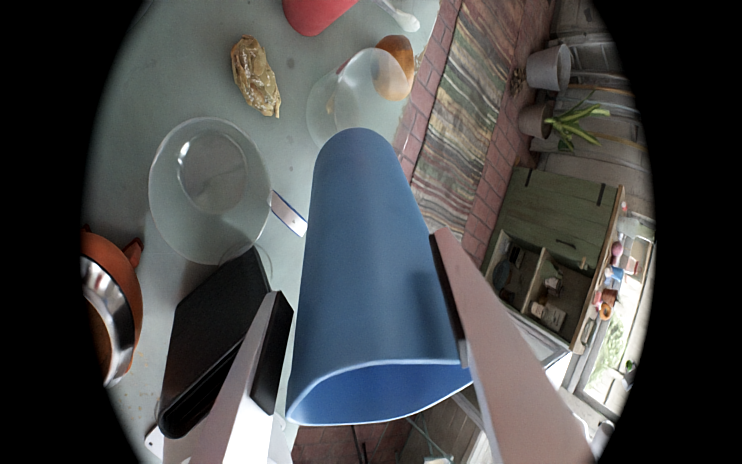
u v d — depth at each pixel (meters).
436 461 1.466
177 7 0.187
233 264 0.232
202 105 0.217
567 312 1.737
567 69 1.738
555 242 1.596
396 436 1.968
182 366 0.157
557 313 1.736
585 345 1.426
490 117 1.707
